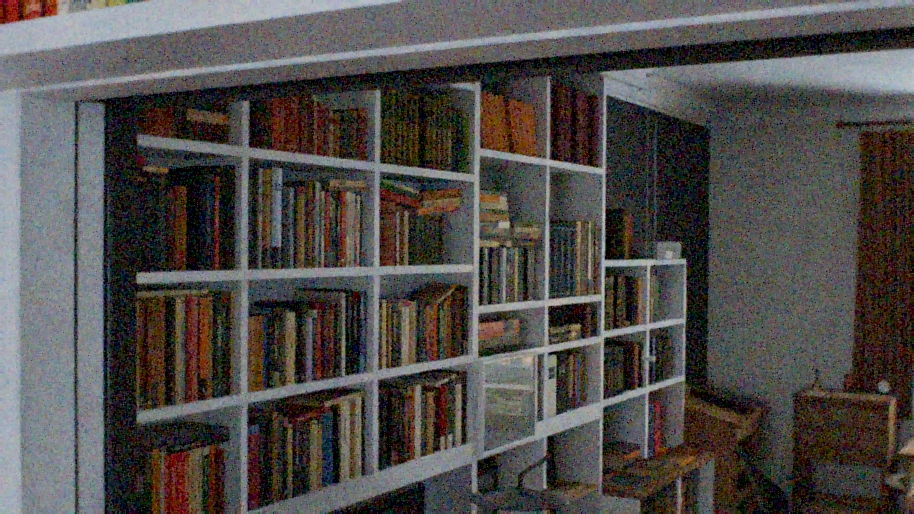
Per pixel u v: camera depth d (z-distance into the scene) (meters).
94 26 1.097
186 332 2.547
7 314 1.453
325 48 1.129
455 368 3.759
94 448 1.561
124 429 1.605
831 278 6.418
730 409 5.915
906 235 6.148
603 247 4.719
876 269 6.176
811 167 6.471
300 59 1.187
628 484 4.713
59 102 1.492
